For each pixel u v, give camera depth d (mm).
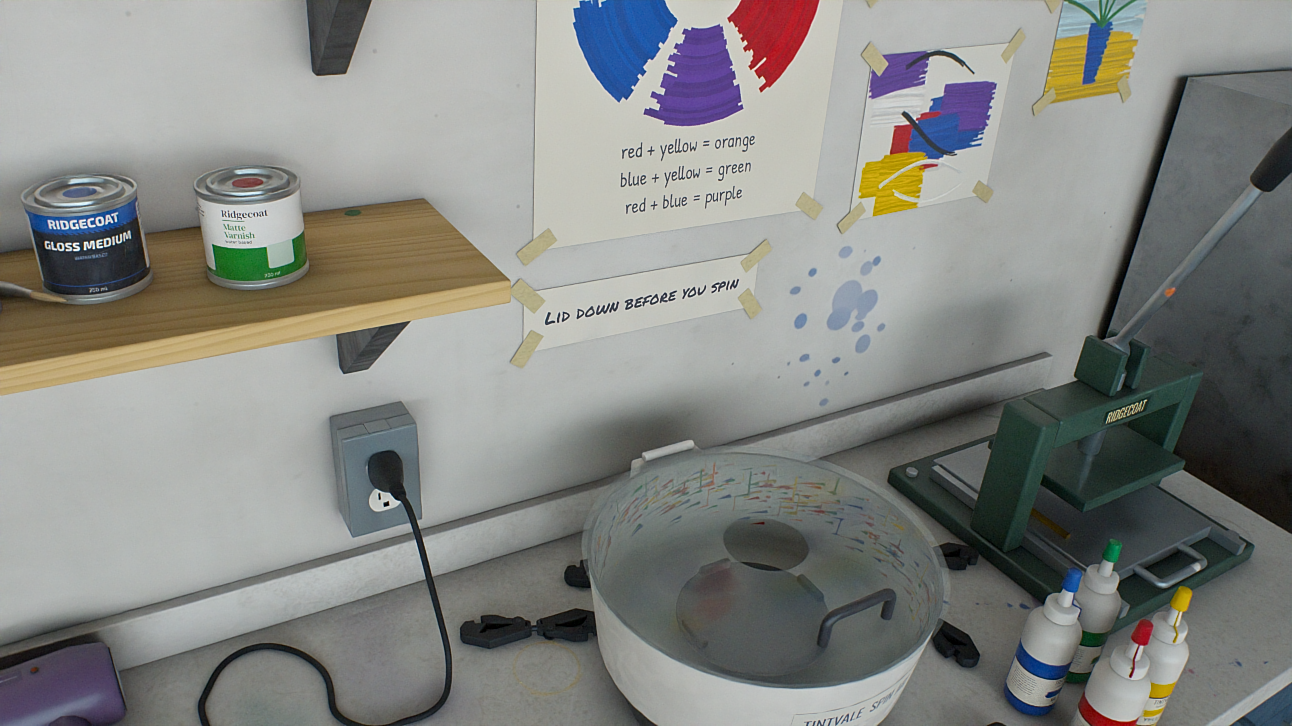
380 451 938
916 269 1298
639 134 980
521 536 1128
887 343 1337
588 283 1032
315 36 760
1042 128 1300
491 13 847
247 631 992
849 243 1209
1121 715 865
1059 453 1192
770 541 1074
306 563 1006
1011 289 1430
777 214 1126
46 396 799
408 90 841
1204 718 973
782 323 1213
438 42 835
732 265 1124
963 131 1221
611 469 1176
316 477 970
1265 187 947
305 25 774
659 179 1017
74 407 816
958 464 1279
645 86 958
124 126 739
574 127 939
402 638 1004
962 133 1222
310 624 1012
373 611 1035
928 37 1121
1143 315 1095
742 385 1226
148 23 716
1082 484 1135
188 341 639
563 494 1141
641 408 1155
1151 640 909
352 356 865
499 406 1047
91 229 645
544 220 969
